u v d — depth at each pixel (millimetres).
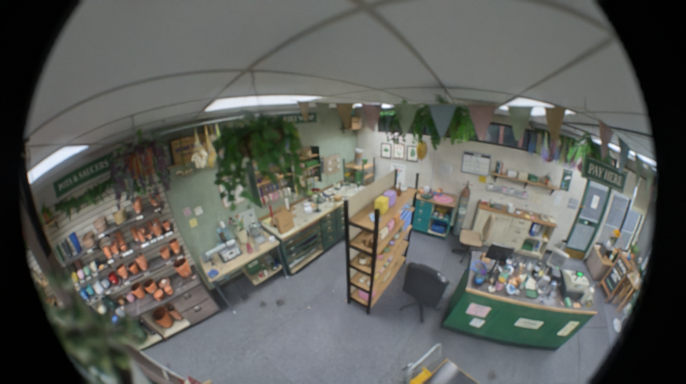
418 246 3441
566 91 302
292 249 2787
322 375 1328
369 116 1093
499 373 747
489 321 1246
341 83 1218
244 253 2336
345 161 4610
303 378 1277
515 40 223
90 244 624
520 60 316
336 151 4262
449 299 2128
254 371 1270
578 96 252
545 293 865
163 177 894
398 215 2259
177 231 1856
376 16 311
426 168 3852
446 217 3432
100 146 735
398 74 919
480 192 3160
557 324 556
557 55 150
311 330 1943
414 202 2599
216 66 496
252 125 609
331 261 3266
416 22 318
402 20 320
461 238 2796
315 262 3253
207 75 554
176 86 528
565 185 1692
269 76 820
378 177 4763
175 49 261
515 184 2573
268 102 1792
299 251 2921
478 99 1386
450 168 3479
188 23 189
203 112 1489
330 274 2955
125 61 160
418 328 1809
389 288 2562
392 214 1910
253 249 2432
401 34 402
